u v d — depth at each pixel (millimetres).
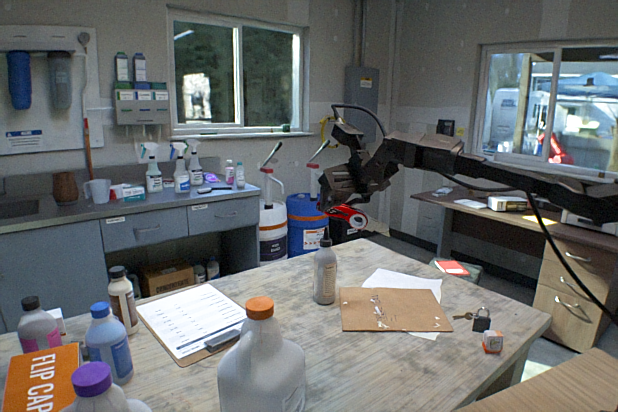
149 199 2012
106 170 2290
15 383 504
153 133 2446
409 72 3651
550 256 2195
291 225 3074
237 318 908
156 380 685
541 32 2632
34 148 1991
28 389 498
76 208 1795
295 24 2976
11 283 1557
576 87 11444
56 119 2036
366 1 3295
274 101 9982
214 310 939
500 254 3187
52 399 487
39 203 1864
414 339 852
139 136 2392
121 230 1857
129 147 2366
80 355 617
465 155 523
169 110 2360
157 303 956
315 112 3283
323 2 3076
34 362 559
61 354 589
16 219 1583
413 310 967
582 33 2412
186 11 2478
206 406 632
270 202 2793
